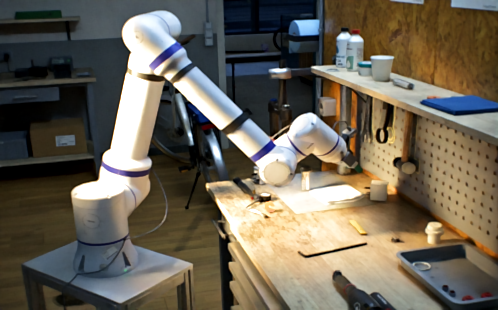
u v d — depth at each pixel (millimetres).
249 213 2116
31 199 4697
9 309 3180
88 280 1957
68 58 5112
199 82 1832
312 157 5563
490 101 1659
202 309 3143
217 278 3448
